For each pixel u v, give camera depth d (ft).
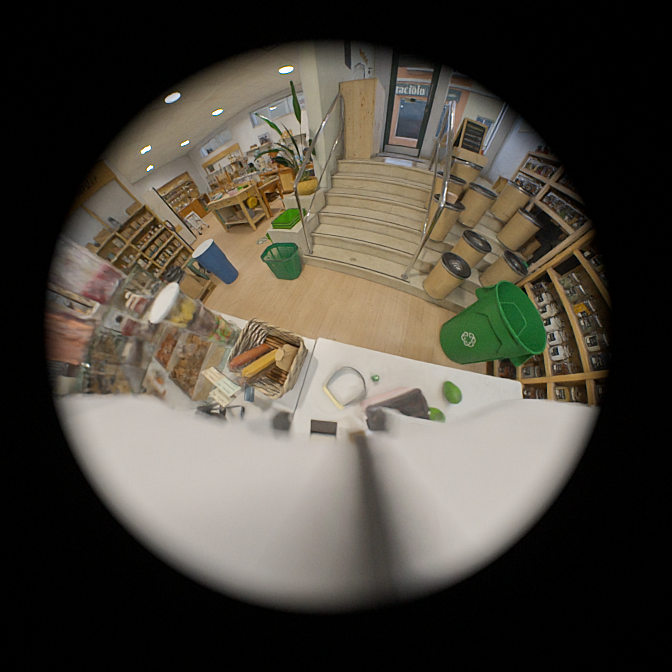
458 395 1.063
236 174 10.717
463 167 2.128
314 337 4.641
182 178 9.291
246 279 6.211
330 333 4.641
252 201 6.916
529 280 2.096
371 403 1.175
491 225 3.085
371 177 4.056
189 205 11.569
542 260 1.569
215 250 4.578
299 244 5.031
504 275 2.581
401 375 1.468
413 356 4.035
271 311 5.242
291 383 1.329
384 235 4.815
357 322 4.701
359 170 4.362
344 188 4.880
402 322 4.530
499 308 1.789
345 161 4.129
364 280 5.390
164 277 5.072
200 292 5.685
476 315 2.519
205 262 4.509
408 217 4.338
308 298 5.293
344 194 4.506
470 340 2.730
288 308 5.208
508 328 1.623
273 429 0.206
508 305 2.296
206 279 6.127
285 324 4.947
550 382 1.154
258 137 6.933
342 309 4.955
